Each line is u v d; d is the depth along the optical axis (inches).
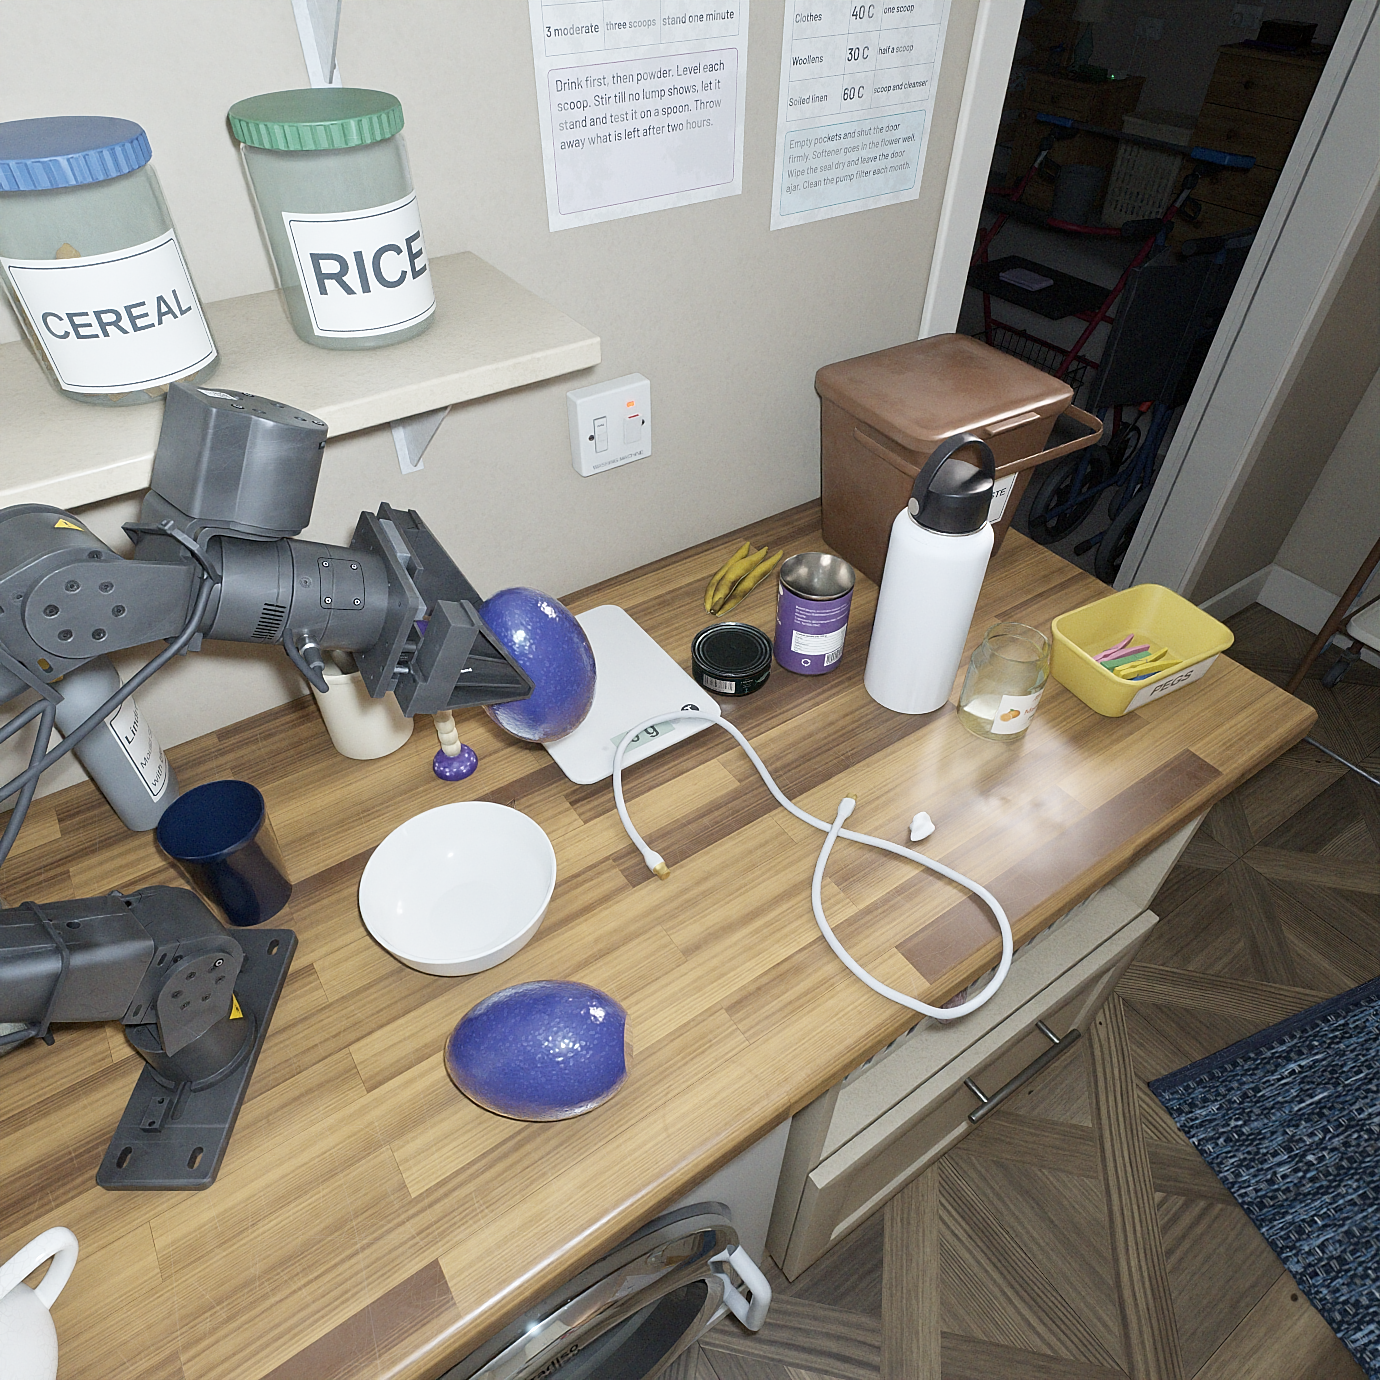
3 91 21.93
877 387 38.73
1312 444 83.80
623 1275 30.86
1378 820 77.50
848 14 33.11
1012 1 36.27
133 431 21.07
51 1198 23.30
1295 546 94.26
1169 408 89.36
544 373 24.78
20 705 30.62
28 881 30.28
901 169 38.55
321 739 35.06
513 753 34.59
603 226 32.56
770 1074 25.72
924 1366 49.73
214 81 24.07
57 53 22.08
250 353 24.22
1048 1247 53.95
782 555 44.13
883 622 34.38
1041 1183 56.50
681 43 30.32
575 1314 29.67
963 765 34.27
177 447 17.67
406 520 23.30
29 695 30.60
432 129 27.66
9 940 19.32
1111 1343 50.54
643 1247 31.87
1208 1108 59.69
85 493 20.05
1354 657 86.98
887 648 34.72
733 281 37.09
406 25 25.76
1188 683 37.07
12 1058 25.93
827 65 33.81
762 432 42.95
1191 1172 57.02
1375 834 76.42
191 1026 23.09
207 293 26.79
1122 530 94.18
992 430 36.00
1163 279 79.57
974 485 30.33
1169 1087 60.72
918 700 35.62
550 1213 23.11
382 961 28.22
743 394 40.91
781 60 32.69
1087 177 181.57
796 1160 38.99
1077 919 47.18
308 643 20.05
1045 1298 52.07
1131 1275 52.93
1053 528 106.31
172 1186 23.19
